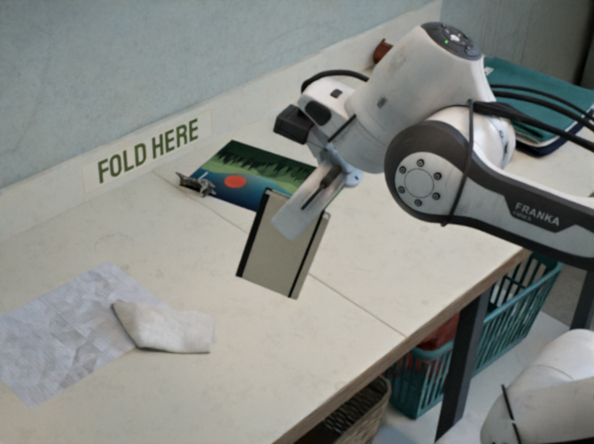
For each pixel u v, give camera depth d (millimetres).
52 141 1676
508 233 871
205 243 1687
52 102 1636
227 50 1912
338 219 1763
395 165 887
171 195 1808
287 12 1999
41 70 1588
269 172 1888
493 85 1020
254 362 1443
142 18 1703
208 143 1970
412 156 873
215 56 1893
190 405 1366
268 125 2044
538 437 1071
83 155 1731
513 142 968
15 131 1605
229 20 1877
